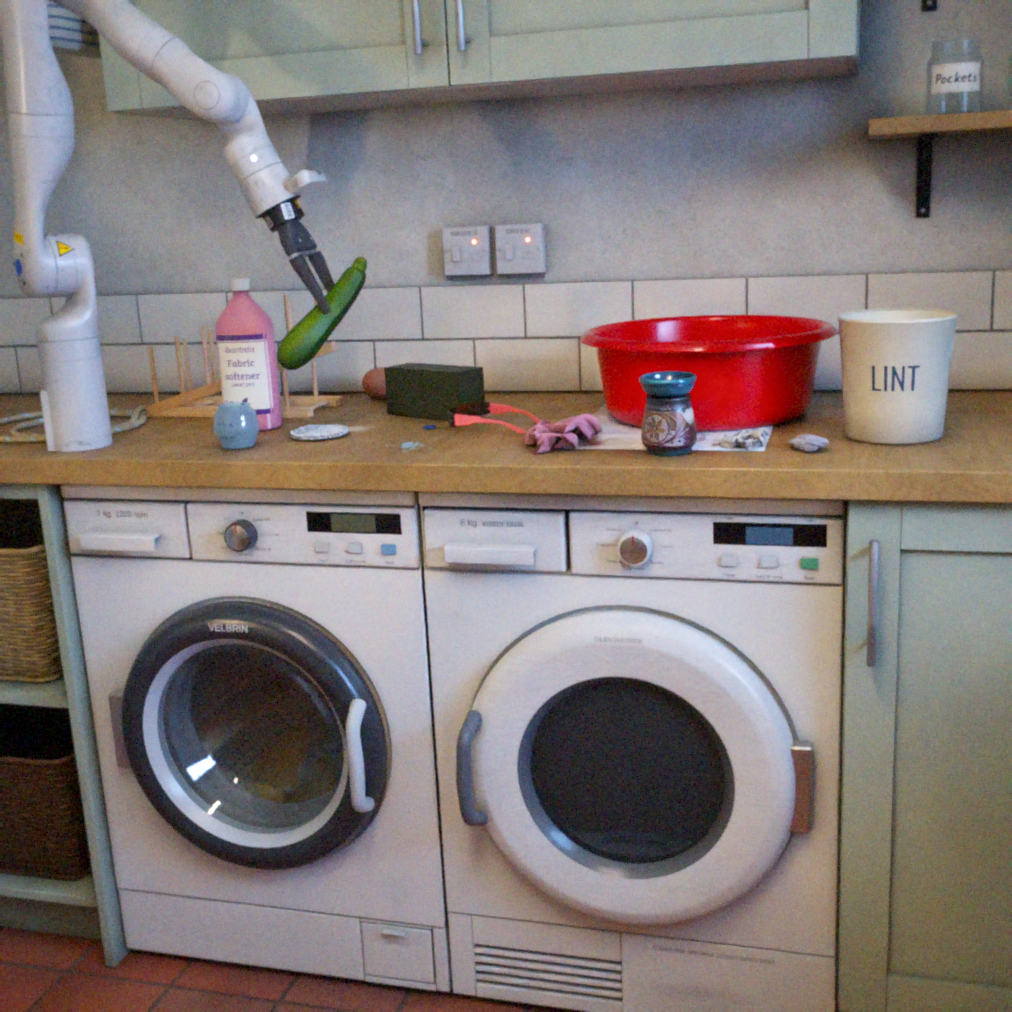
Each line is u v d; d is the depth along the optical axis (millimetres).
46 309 2503
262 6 1926
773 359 1776
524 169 2181
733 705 1670
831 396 2077
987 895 1663
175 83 1710
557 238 2196
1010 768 1611
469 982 1957
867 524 1575
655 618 1696
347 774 1871
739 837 1719
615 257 2177
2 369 2567
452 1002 1975
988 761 1617
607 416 1988
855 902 1708
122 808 2056
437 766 1875
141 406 2197
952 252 2026
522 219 2204
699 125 2083
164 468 1813
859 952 1725
